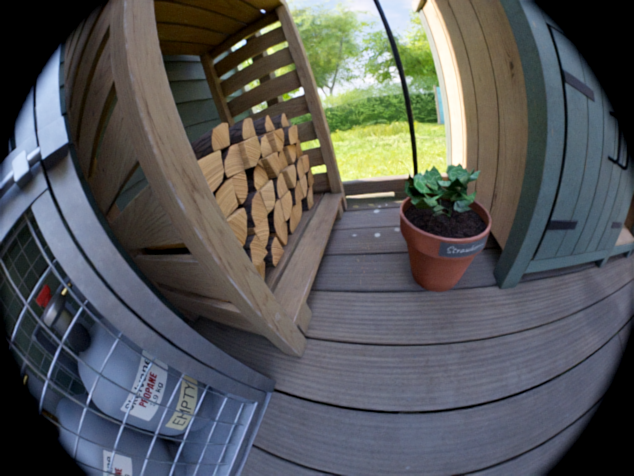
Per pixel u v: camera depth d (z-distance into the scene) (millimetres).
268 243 490
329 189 811
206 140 304
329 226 588
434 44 308
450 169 335
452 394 206
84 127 96
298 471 159
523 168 193
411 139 535
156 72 81
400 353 314
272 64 488
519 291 282
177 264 238
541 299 227
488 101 227
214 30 309
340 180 758
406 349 316
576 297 140
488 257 403
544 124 92
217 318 353
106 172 152
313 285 532
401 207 379
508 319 254
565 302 165
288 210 564
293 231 613
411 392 243
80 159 154
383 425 209
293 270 469
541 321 193
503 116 198
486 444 89
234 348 416
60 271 141
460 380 219
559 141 84
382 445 178
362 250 594
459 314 326
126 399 104
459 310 333
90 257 78
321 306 467
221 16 235
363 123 7224
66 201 50
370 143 3629
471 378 211
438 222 340
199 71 498
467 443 114
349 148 3627
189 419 190
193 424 200
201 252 187
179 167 140
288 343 317
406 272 473
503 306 283
